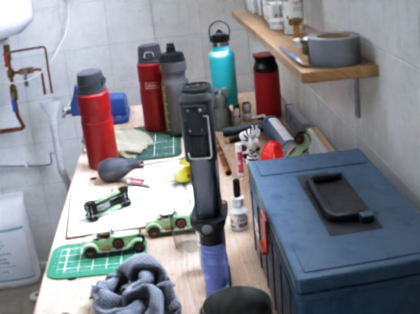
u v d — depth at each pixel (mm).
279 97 1804
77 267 1094
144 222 1245
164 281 950
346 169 1001
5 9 2224
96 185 1472
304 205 890
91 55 2717
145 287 930
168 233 1199
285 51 1222
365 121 1195
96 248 1113
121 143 1681
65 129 2814
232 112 1777
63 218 1309
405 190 1012
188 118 764
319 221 837
